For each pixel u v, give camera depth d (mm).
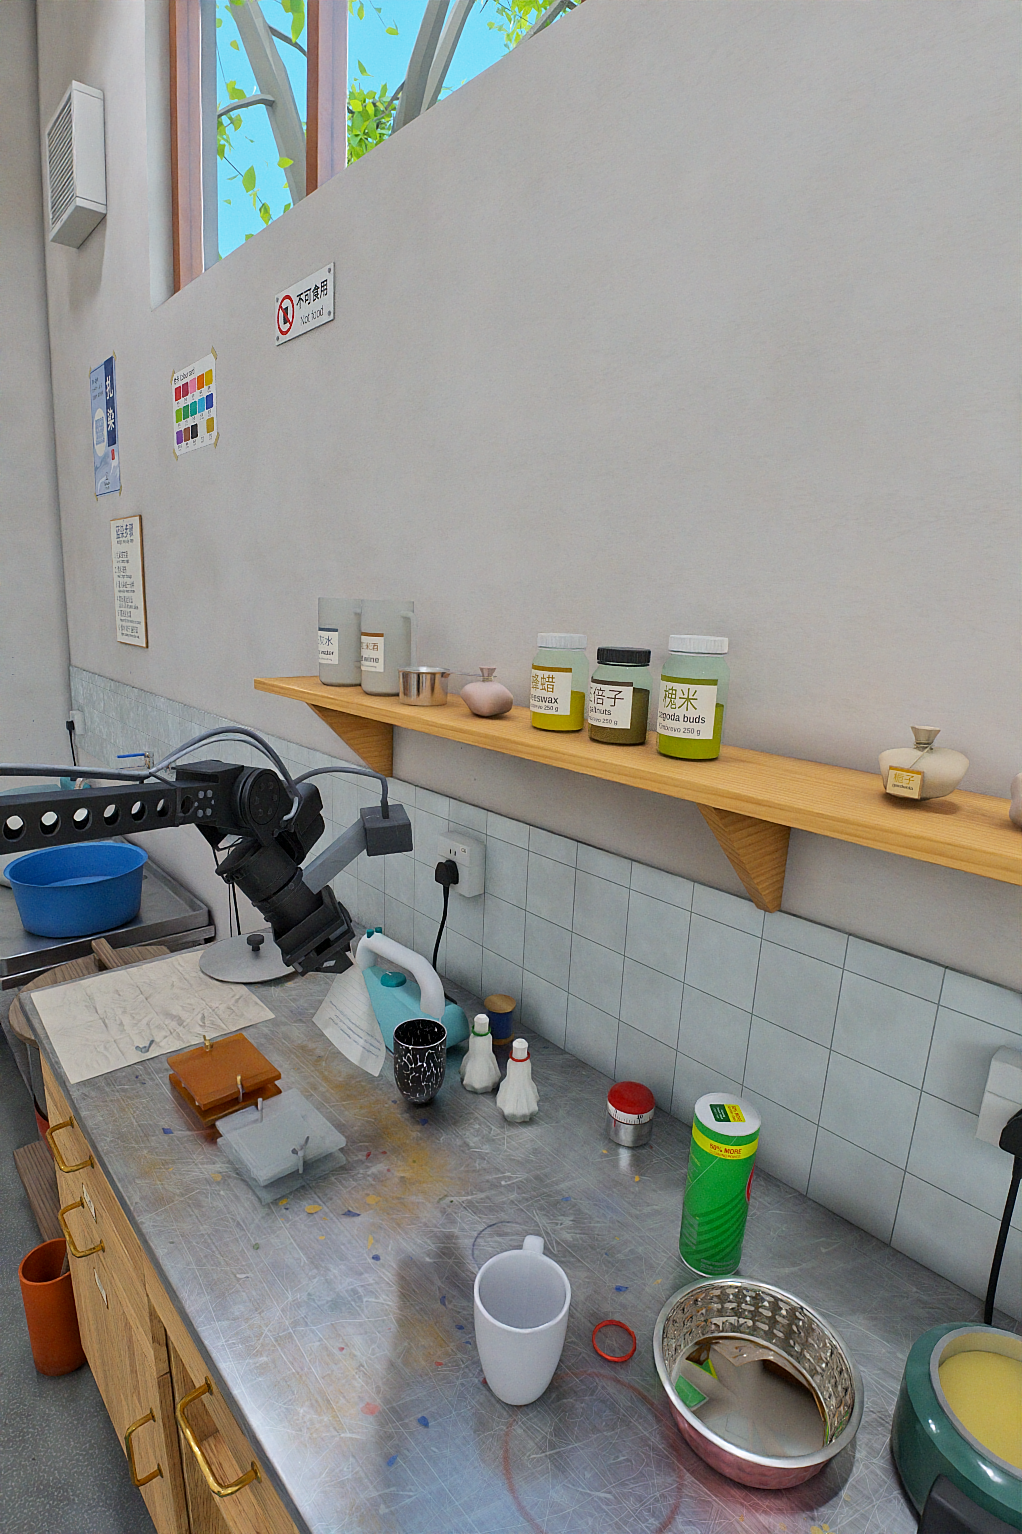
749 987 924
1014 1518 496
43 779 3205
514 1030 1233
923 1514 525
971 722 716
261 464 1707
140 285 2138
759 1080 928
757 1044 924
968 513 696
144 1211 835
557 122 986
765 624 861
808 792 695
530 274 1054
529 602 1134
